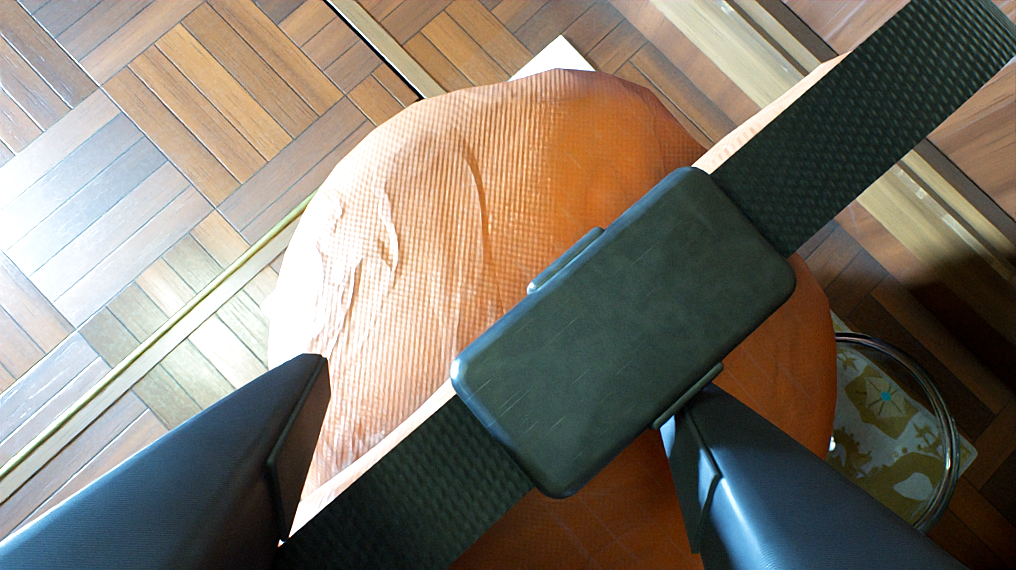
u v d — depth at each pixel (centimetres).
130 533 8.3
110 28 46.1
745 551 9.1
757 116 16.3
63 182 44.6
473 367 11.3
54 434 42.3
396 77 46.7
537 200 18.9
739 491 9.8
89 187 44.6
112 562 7.9
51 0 46.2
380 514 11.4
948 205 36.7
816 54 36.3
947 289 43.1
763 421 11.5
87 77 45.6
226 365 43.5
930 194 36.8
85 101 45.4
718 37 40.0
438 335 18.2
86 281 43.8
